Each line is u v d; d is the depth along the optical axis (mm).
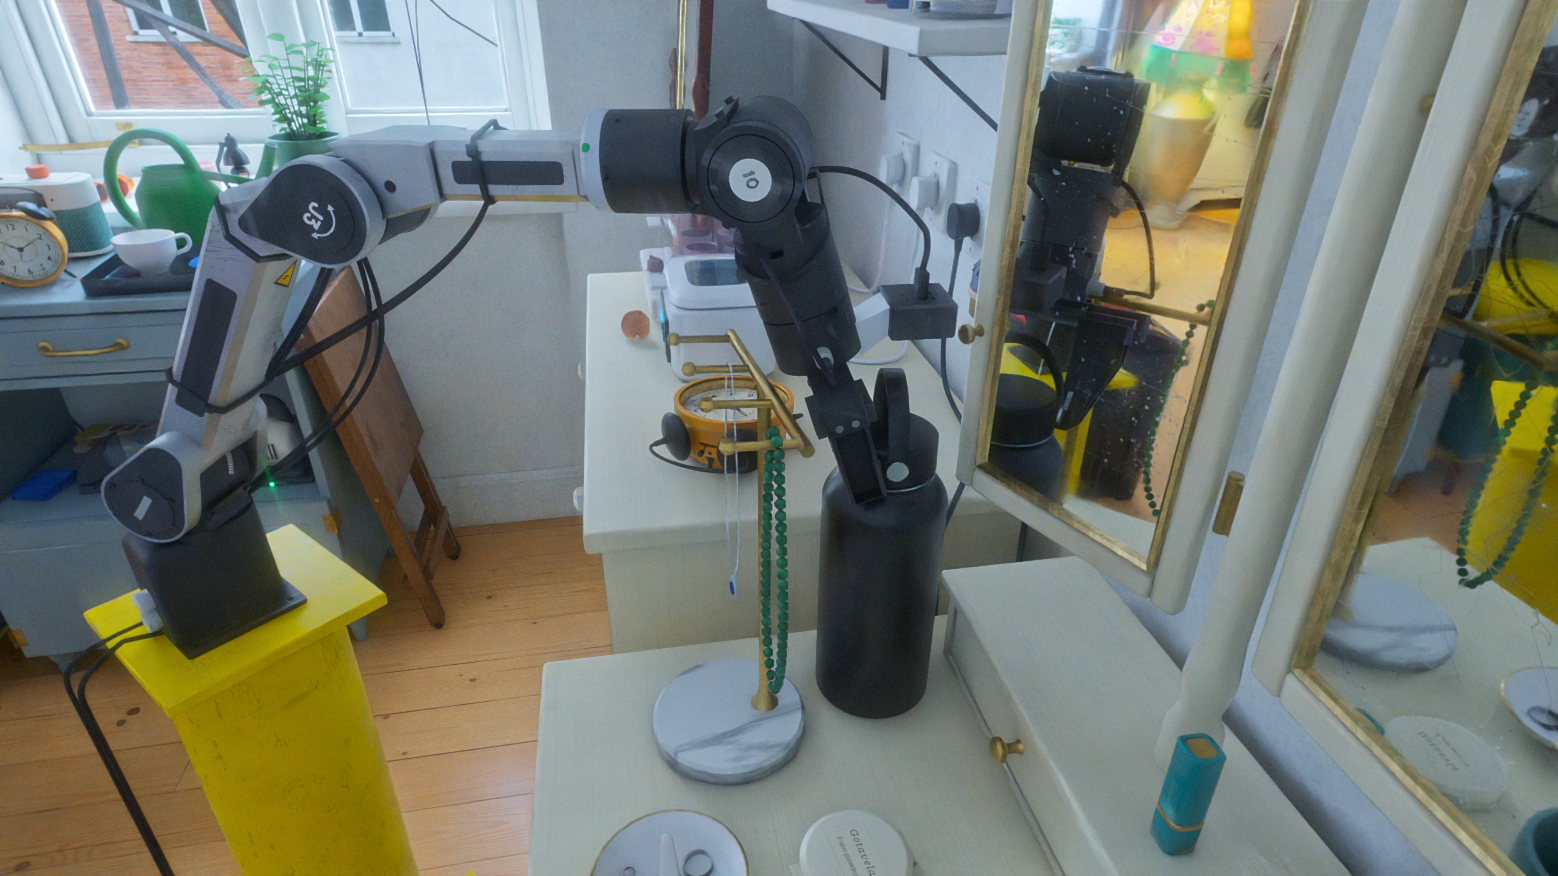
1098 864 511
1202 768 451
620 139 486
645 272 1259
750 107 496
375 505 1733
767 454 484
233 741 713
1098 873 512
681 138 484
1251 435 564
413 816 1493
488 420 2138
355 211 503
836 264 527
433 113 2055
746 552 810
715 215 505
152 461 611
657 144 483
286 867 790
